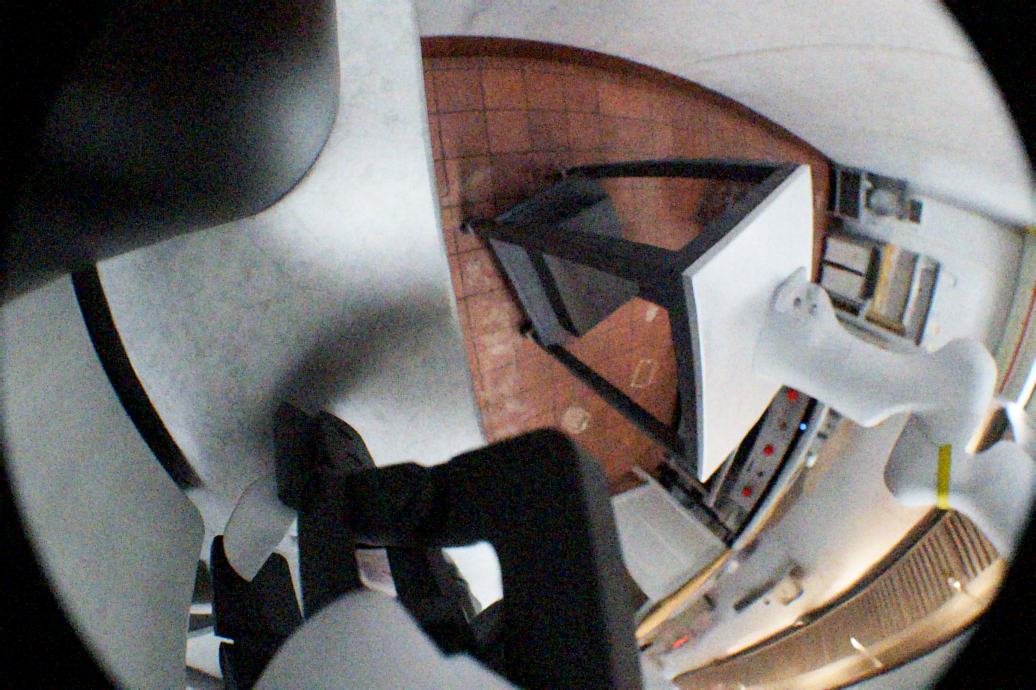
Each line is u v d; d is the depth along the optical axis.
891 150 0.856
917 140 0.508
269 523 0.052
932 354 0.169
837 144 1.290
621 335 1.455
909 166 0.942
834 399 0.299
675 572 1.180
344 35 0.057
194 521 0.063
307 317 0.088
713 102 1.175
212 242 0.063
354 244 0.087
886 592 0.641
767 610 1.821
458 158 0.866
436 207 0.095
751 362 0.414
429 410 0.121
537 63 0.822
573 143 1.000
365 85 0.068
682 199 1.324
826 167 2.185
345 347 0.097
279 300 0.081
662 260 0.311
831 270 2.587
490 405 1.270
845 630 0.810
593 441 1.675
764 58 0.553
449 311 0.110
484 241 1.010
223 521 0.090
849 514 1.187
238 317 0.076
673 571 1.187
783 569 1.667
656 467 2.208
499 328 1.157
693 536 1.404
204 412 0.077
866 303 1.358
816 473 1.439
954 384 0.123
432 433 0.126
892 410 0.210
